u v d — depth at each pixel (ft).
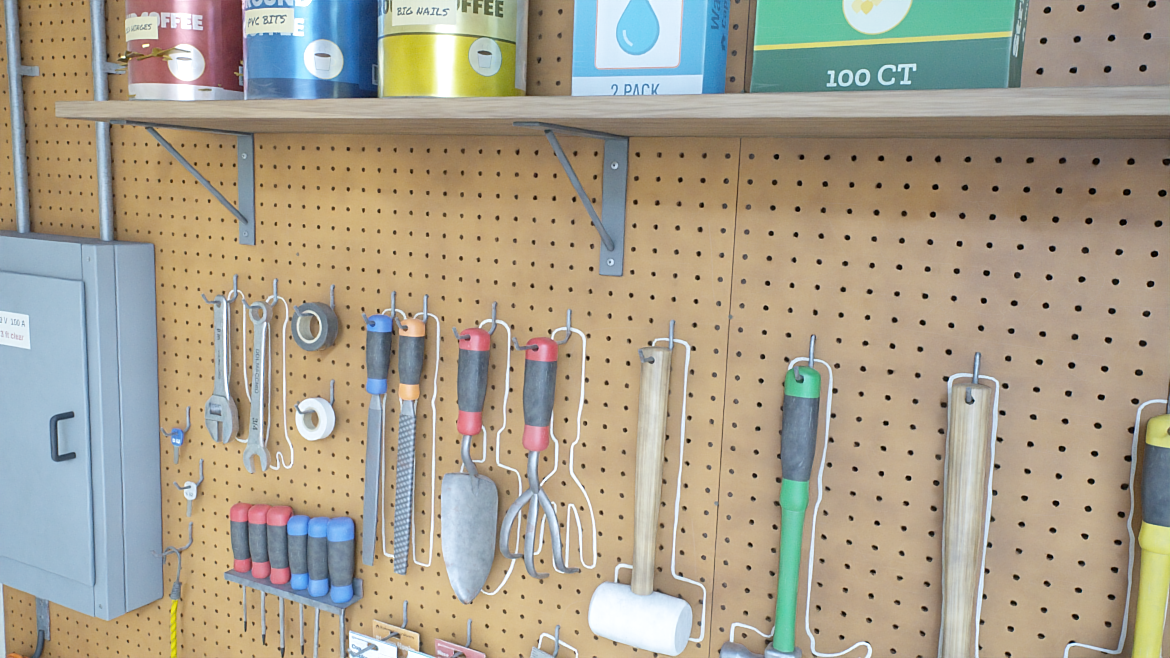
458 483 3.677
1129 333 2.644
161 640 4.827
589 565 3.567
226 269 4.310
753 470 3.213
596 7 2.881
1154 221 2.587
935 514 2.946
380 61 3.060
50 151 4.807
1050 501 2.787
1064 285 2.706
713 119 2.431
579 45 2.918
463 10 2.918
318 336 3.893
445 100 2.771
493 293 3.635
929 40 2.424
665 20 2.793
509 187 3.547
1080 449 2.734
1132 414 2.663
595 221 3.216
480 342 3.486
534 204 3.504
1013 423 2.810
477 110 2.723
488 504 3.619
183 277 4.451
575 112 2.574
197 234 4.379
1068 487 2.761
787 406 2.994
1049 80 2.667
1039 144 2.696
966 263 2.822
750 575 3.261
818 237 3.021
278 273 4.160
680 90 2.801
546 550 3.652
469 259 3.670
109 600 4.501
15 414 4.619
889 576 3.035
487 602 3.816
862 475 3.039
